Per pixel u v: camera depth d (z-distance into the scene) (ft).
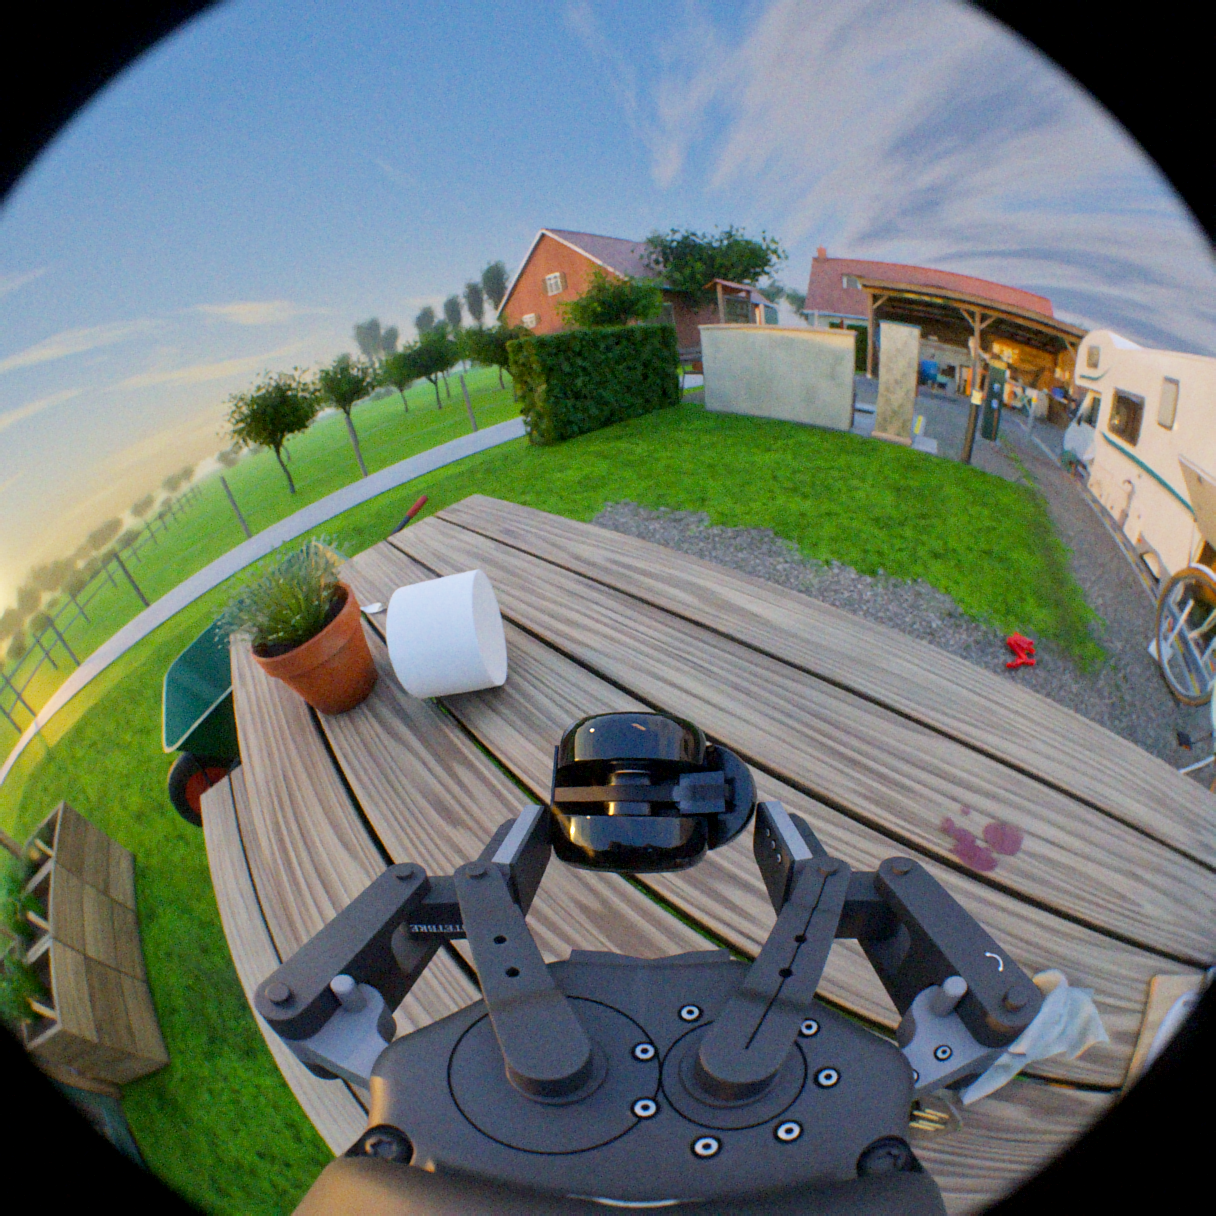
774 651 1.463
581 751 0.377
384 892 0.241
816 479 8.847
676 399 17.495
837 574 5.735
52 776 3.377
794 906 0.197
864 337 32.491
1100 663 2.962
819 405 12.606
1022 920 0.453
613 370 14.536
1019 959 0.373
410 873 0.267
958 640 4.181
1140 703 2.126
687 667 1.470
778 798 1.007
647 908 0.831
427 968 0.720
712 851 0.926
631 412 16.073
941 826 0.784
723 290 18.013
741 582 1.835
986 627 4.218
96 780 3.590
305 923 0.783
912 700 1.147
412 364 45.243
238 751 2.843
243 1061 1.105
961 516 6.783
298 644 1.329
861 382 25.033
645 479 9.818
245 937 1.320
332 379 34.847
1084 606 3.874
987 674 1.127
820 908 0.203
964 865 0.671
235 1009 1.555
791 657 1.422
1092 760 0.661
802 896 0.221
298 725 1.451
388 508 11.387
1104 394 5.692
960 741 0.982
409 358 45.508
